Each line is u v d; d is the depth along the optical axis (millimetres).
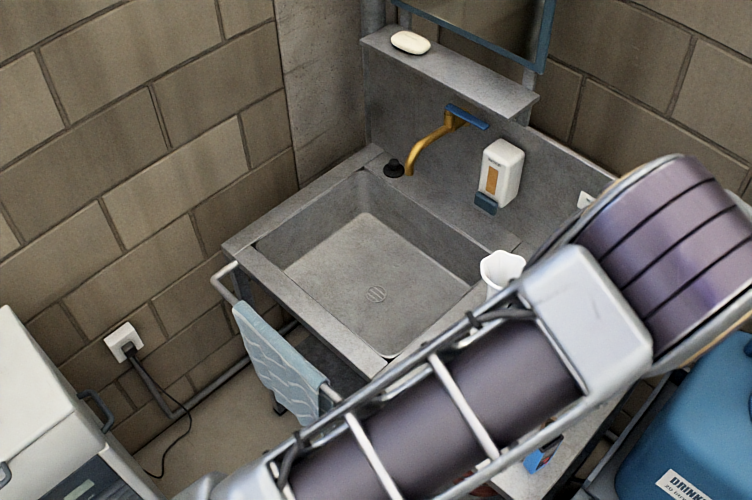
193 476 1944
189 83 1367
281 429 2054
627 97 1233
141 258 1556
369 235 1663
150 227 1521
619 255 338
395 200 1576
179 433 2042
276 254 1531
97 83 1190
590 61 1244
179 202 1550
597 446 1981
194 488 441
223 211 1692
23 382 1074
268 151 1691
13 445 991
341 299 1533
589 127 1349
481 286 1351
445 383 375
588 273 346
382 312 1507
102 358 1638
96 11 1098
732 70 1014
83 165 1274
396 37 1235
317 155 1854
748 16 931
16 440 998
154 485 1752
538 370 358
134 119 1310
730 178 1142
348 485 386
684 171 336
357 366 1233
